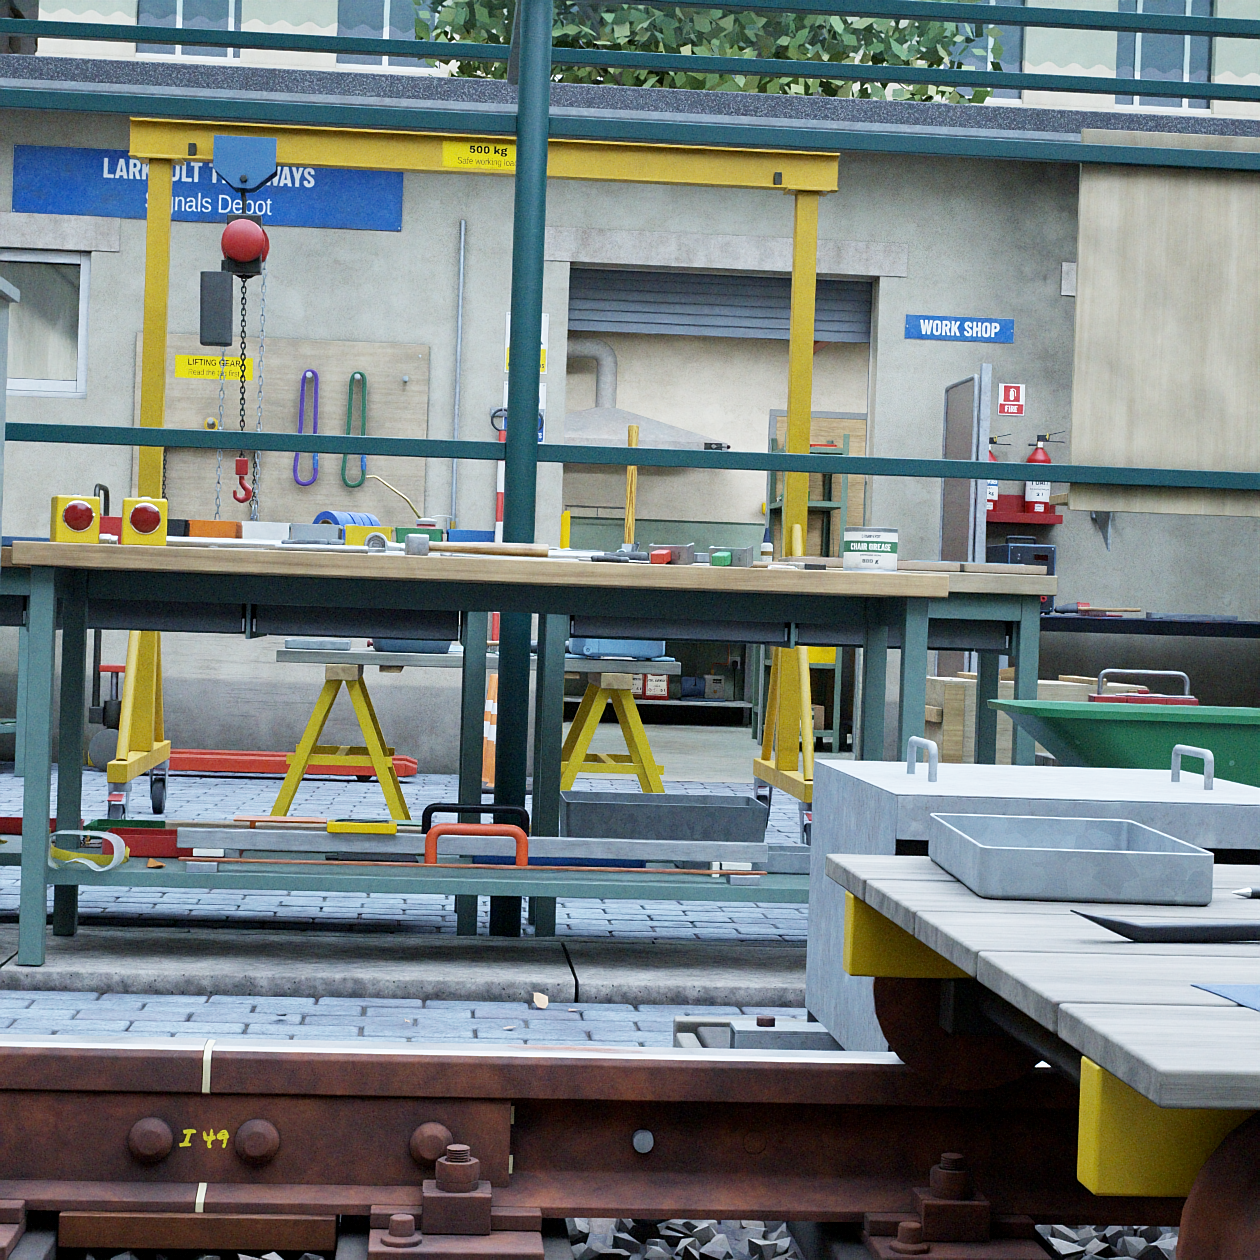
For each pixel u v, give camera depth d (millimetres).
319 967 4777
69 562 4620
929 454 10999
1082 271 5496
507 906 5335
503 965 4888
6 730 9885
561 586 5188
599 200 10865
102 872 4720
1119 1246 2543
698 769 11775
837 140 5416
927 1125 2396
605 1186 2352
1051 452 11044
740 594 5217
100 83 10319
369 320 10789
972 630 5566
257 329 10750
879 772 3254
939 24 20148
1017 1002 1619
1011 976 1639
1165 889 2064
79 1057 2302
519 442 5326
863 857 2391
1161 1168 1425
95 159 10678
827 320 11215
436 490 10821
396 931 5638
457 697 10839
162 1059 2308
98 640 10325
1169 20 6272
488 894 4781
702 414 16741
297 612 5442
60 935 5097
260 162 7827
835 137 5416
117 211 10688
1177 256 5513
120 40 6810
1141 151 5472
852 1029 3109
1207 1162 1386
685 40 19607
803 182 8015
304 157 7883
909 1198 2363
